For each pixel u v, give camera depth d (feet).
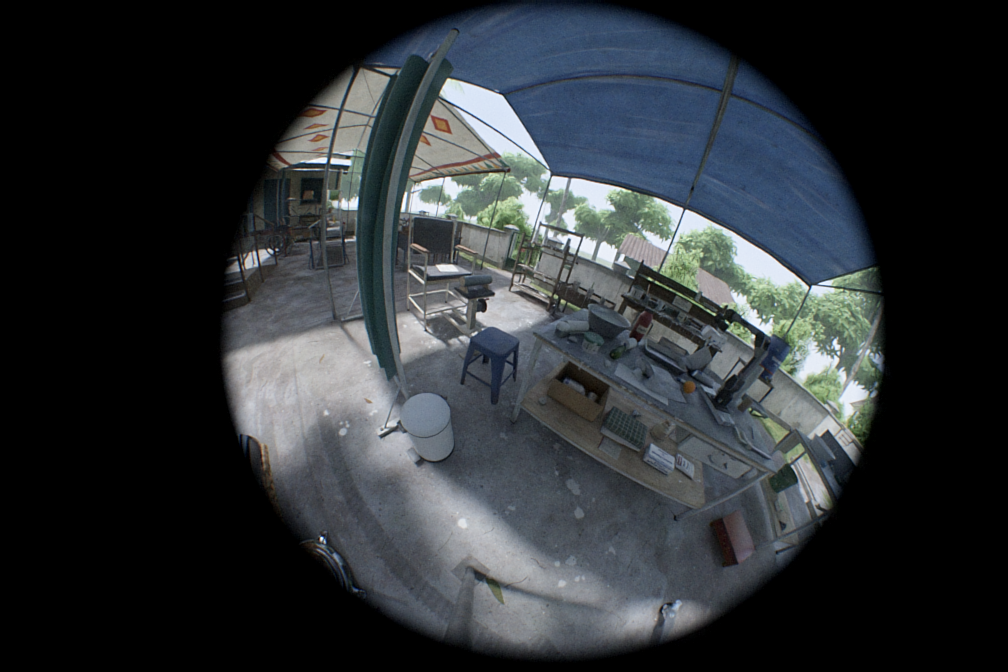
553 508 2.465
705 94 1.619
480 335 4.038
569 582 1.291
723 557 1.263
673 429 3.734
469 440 3.181
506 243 15.226
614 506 2.662
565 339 2.870
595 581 1.315
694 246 34.125
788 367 8.295
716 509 2.462
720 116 1.416
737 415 2.331
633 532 2.161
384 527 1.166
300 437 1.241
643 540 1.998
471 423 3.538
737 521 1.767
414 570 0.852
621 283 11.461
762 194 3.080
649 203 37.475
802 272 4.029
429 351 4.872
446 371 4.516
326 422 1.833
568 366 4.513
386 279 1.708
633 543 1.953
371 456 1.961
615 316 3.971
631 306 7.617
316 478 1.010
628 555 1.738
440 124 6.077
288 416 1.272
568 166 8.269
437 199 50.511
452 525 1.704
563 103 4.083
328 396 2.230
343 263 7.397
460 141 7.795
